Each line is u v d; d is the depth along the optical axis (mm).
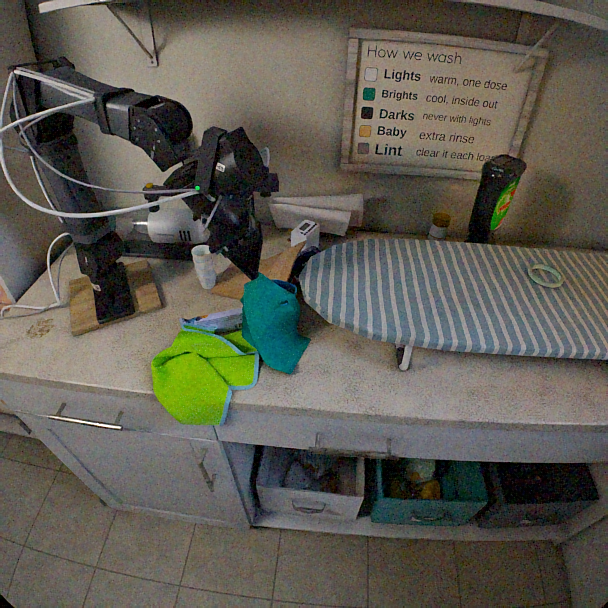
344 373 649
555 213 933
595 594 899
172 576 1102
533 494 1189
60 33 737
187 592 1070
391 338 576
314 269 693
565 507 1012
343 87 789
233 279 836
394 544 1197
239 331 710
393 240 773
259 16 707
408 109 798
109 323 723
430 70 739
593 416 581
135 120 444
